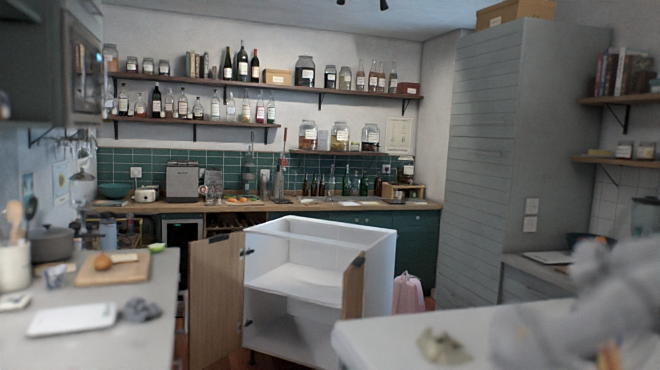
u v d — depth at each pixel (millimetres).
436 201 4063
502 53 2347
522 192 2332
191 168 3417
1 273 1506
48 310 1349
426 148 4240
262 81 3897
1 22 1327
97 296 1519
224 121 3843
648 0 2197
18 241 1609
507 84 2309
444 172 3939
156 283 1669
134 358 1129
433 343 1228
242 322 2693
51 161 2396
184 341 3048
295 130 4047
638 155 2092
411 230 3906
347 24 3764
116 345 1191
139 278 1664
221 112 3825
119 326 1303
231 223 3555
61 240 1840
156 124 3677
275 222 2925
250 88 3873
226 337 2570
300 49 3962
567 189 2423
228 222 3770
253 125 3726
